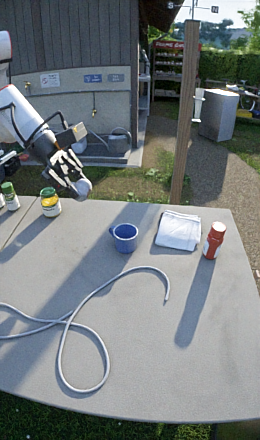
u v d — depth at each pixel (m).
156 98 7.063
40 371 0.349
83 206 0.754
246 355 0.360
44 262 0.563
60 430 0.784
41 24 2.297
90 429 0.790
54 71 2.709
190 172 2.742
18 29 2.333
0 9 2.141
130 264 0.559
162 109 5.629
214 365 0.353
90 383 0.337
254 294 0.470
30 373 0.344
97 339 0.406
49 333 0.412
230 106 3.322
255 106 6.329
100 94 2.873
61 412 0.855
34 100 3.000
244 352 0.365
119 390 0.328
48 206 0.676
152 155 3.149
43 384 0.330
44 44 2.470
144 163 2.940
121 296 0.486
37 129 0.419
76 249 0.601
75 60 2.595
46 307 0.461
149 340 0.404
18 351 0.376
